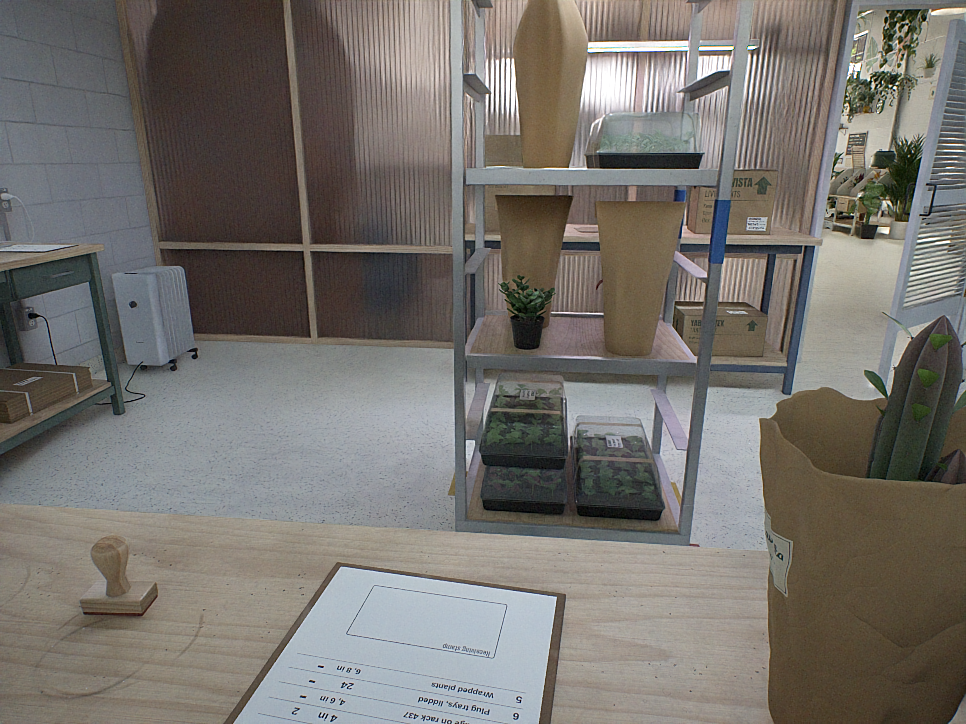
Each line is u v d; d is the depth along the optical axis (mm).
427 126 11853
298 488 2461
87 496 2399
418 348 4290
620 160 1583
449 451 2776
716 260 1585
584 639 520
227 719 441
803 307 3304
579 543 650
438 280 6710
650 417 3147
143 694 466
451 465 2648
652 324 1746
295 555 629
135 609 542
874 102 16041
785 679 416
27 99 3218
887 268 7514
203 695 465
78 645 512
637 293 1695
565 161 1926
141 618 543
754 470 2611
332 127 4038
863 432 452
